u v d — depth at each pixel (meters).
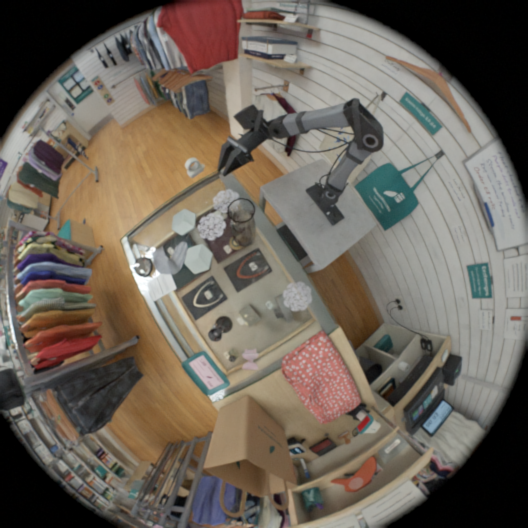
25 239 0.395
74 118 0.984
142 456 1.241
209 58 0.399
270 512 0.408
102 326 1.444
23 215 0.822
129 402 1.358
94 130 1.710
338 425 0.507
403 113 0.270
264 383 0.534
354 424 0.504
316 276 1.488
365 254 1.206
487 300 0.221
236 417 0.417
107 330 1.440
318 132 0.817
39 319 0.410
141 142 1.667
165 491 0.804
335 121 0.238
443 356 0.514
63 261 0.740
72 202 1.607
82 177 1.651
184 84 0.797
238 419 0.402
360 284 1.479
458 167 0.195
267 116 0.922
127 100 1.246
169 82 0.826
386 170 0.572
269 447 0.331
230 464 0.295
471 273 0.322
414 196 0.501
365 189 0.794
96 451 0.705
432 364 0.527
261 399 0.527
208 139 1.637
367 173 0.741
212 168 1.591
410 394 0.507
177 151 1.626
